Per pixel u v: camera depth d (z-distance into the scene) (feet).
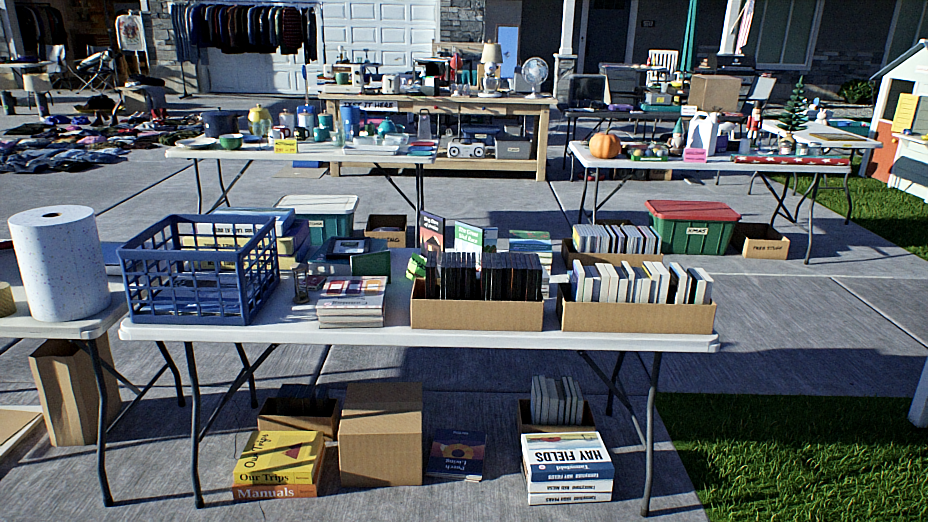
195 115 32.319
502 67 33.813
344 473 7.570
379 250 7.882
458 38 42.201
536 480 7.305
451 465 7.973
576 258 7.842
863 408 9.430
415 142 15.455
